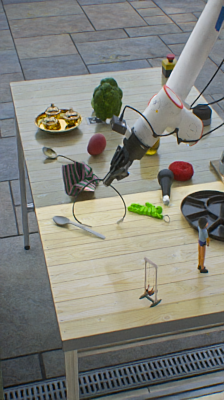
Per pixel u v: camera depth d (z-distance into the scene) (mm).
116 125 1877
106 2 7232
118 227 2051
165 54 5823
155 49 5935
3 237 3498
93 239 1998
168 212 2120
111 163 1989
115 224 2065
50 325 2920
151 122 1871
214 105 4893
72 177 2186
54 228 2050
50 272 1865
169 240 1990
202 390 2592
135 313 1717
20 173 3212
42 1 7304
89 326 1678
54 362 2732
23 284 3161
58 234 2022
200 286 1806
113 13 6881
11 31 6414
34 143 2537
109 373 2686
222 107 4860
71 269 1876
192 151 2469
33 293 3105
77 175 2184
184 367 2701
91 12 6919
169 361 2739
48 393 2593
